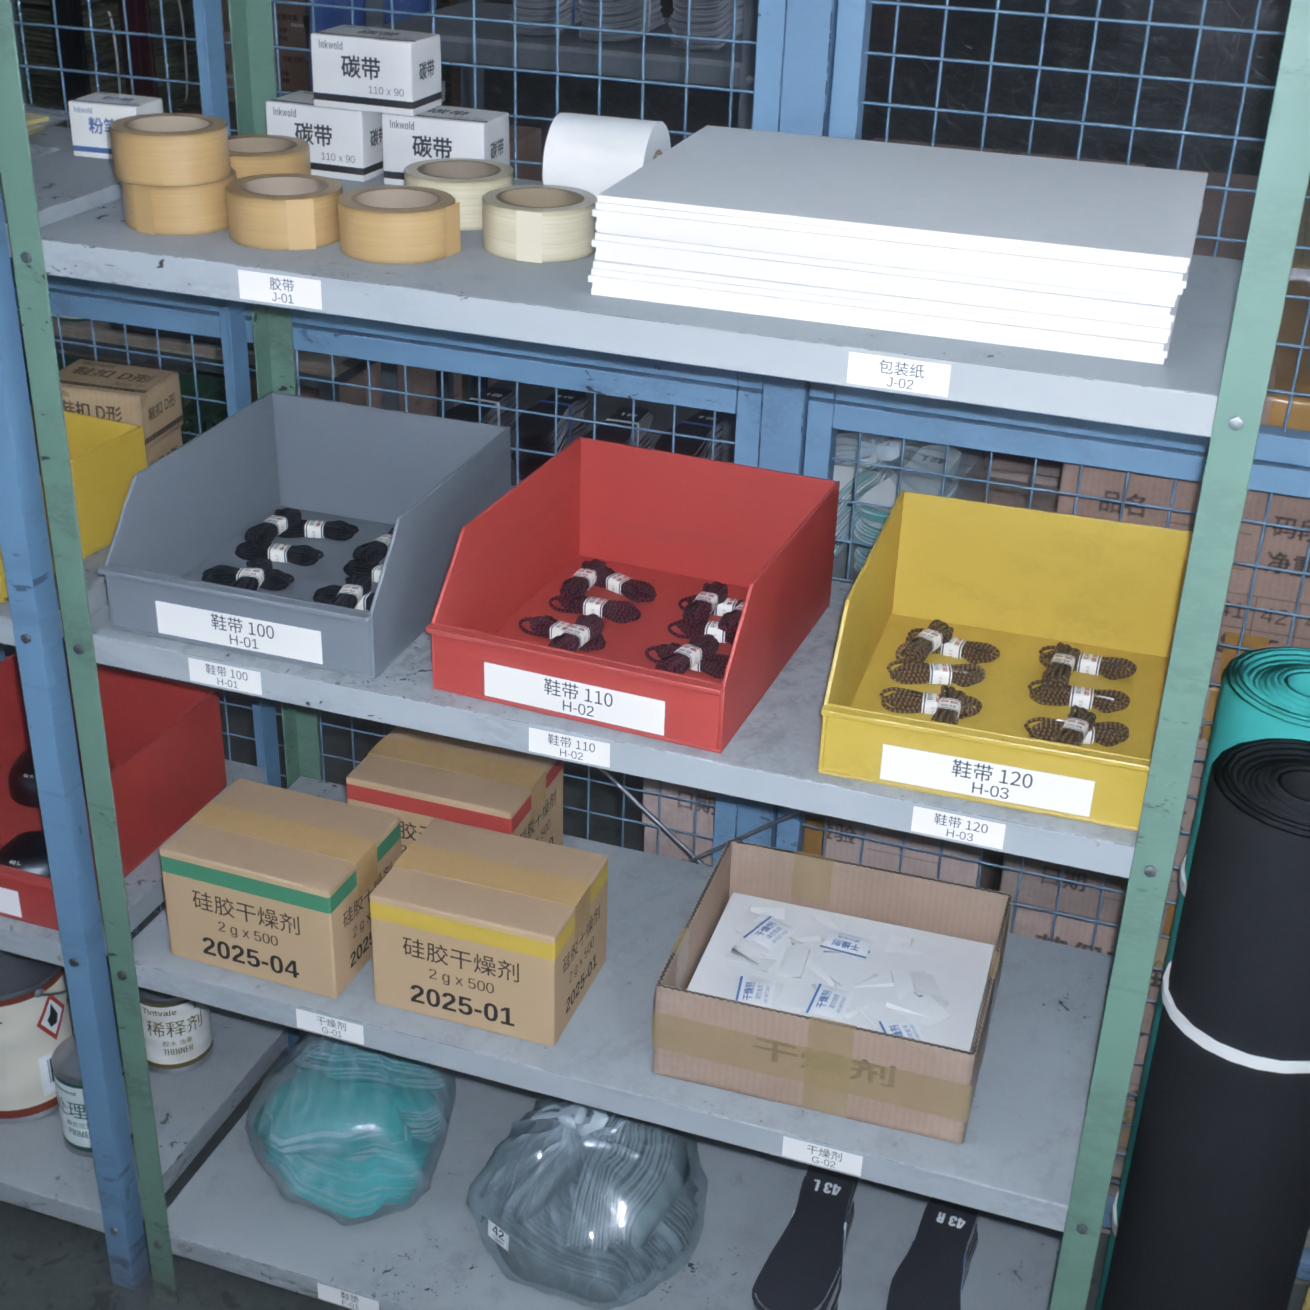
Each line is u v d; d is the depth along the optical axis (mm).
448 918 1940
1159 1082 1790
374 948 1995
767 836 2280
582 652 1876
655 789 2433
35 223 1681
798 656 1892
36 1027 2401
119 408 2150
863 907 2119
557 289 1595
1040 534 1889
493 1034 1991
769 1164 2428
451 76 9258
